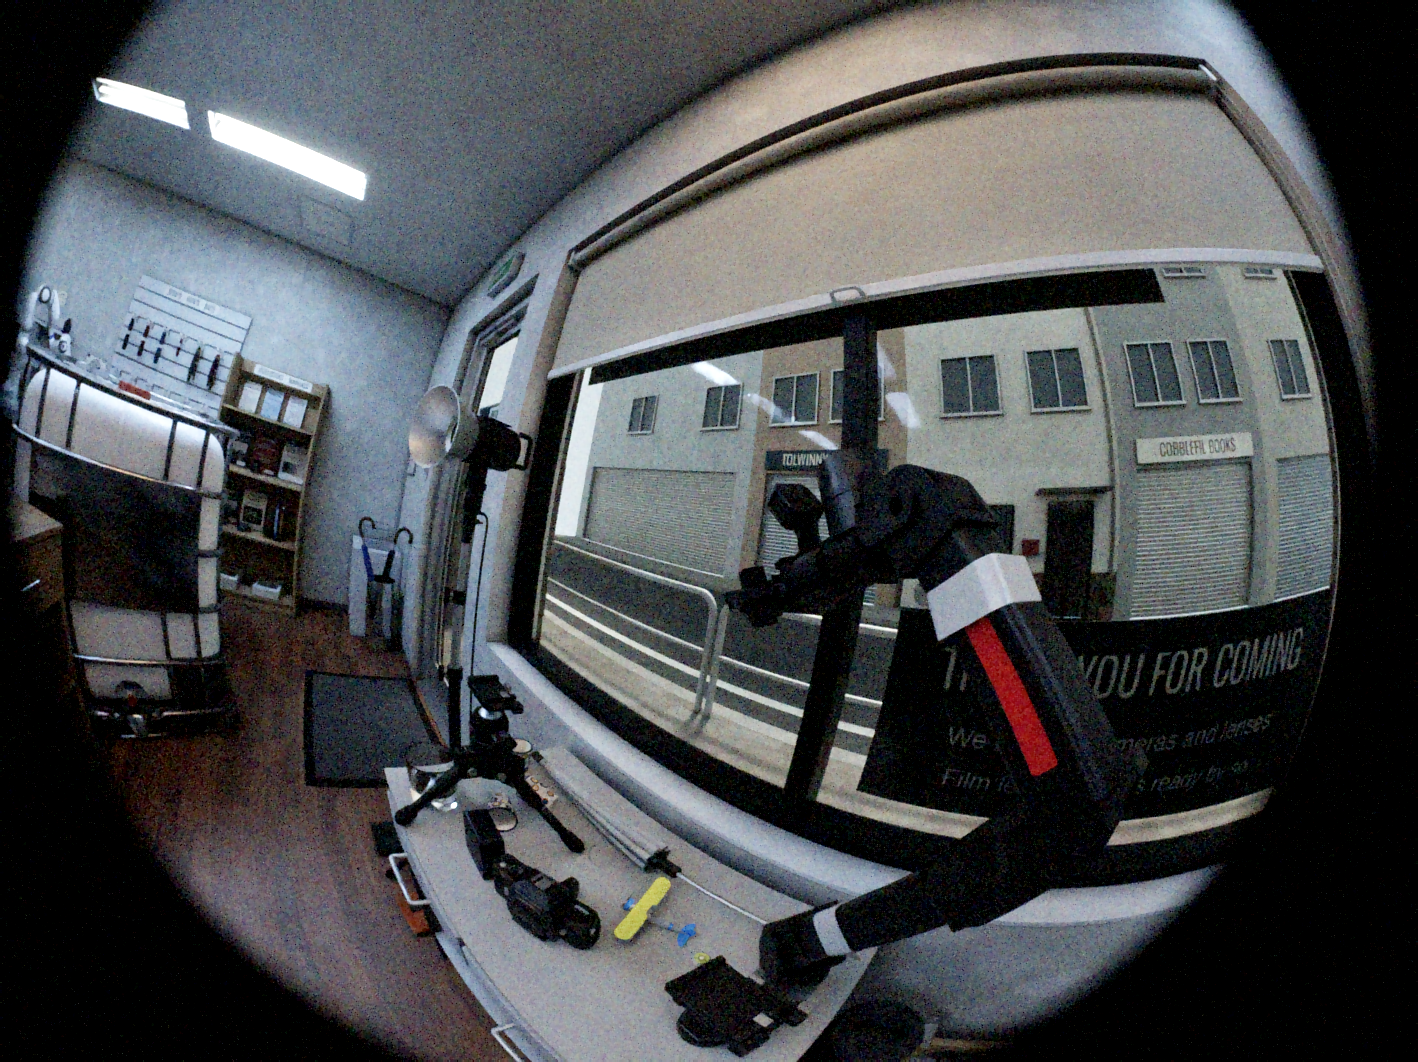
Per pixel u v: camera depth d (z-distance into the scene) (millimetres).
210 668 471
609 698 781
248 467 1535
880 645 4137
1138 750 59
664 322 866
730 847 367
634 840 354
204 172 735
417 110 994
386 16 534
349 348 2181
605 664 2664
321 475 2000
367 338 2291
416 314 2596
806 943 124
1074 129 311
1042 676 113
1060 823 57
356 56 641
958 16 420
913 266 504
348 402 2186
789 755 1604
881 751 394
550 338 1231
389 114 973
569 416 1282
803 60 728
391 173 1320
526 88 987
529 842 326
